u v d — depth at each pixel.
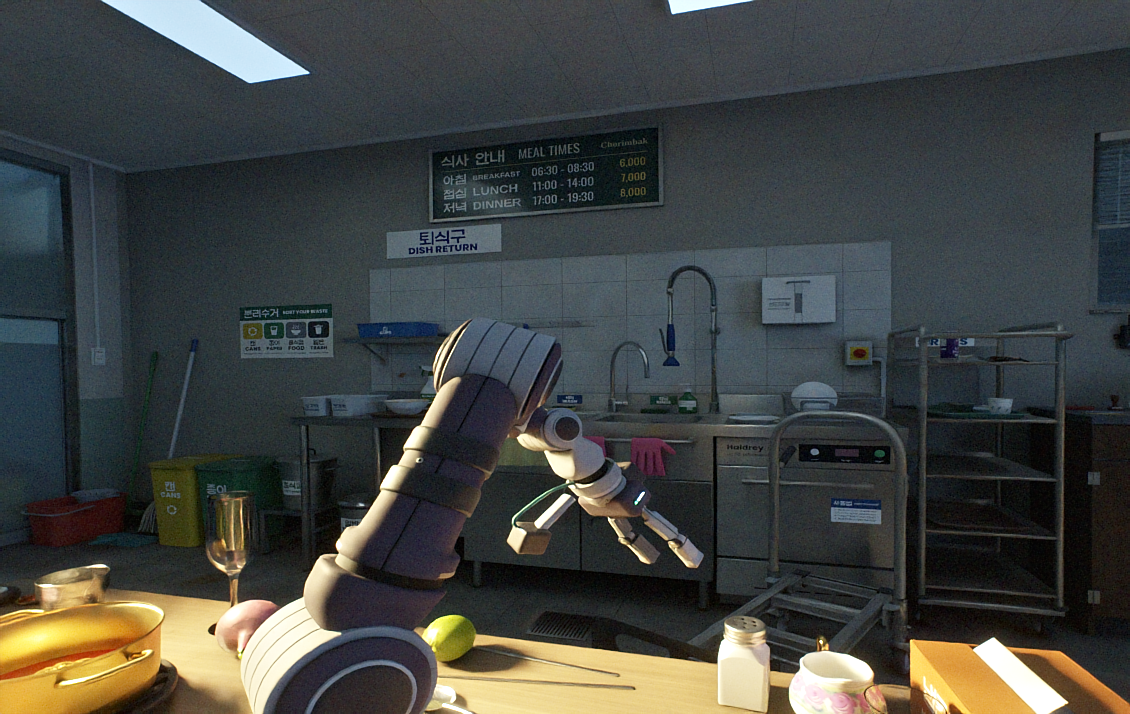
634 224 2.965
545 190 3.072
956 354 2.137
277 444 3.591
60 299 3.541
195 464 3.161
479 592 2.534
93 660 0.545
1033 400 2.521
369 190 3.368
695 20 2.210
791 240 2.767
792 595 2.091
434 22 2.216
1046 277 2.496
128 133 3.263
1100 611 2.071
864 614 1.744
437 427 0.292
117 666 0.565
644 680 0.648
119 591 0.919
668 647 1.274
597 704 0.603
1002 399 2.099
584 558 2.408
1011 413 2.178
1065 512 2.236
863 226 2.682
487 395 0.300
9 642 0.628
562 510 0.496
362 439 3.427
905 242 2.637
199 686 0.645
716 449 2.268
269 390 3.595
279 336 3.560
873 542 2.125
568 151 3.033
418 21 2.209
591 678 0.653
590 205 3.010
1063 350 1.988
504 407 0.302
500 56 2.460
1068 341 2.481
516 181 3.114
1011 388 2.542
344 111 2.984
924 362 2.093
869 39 2.350
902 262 2.643
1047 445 2.370
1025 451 2.535
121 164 3.757
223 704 0.610
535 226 3.106
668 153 2.909
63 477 3.560
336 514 3.491
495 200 3.149
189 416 3.770
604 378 3.021
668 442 2.242
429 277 3.271
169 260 3.777
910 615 2.266
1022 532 2.071
